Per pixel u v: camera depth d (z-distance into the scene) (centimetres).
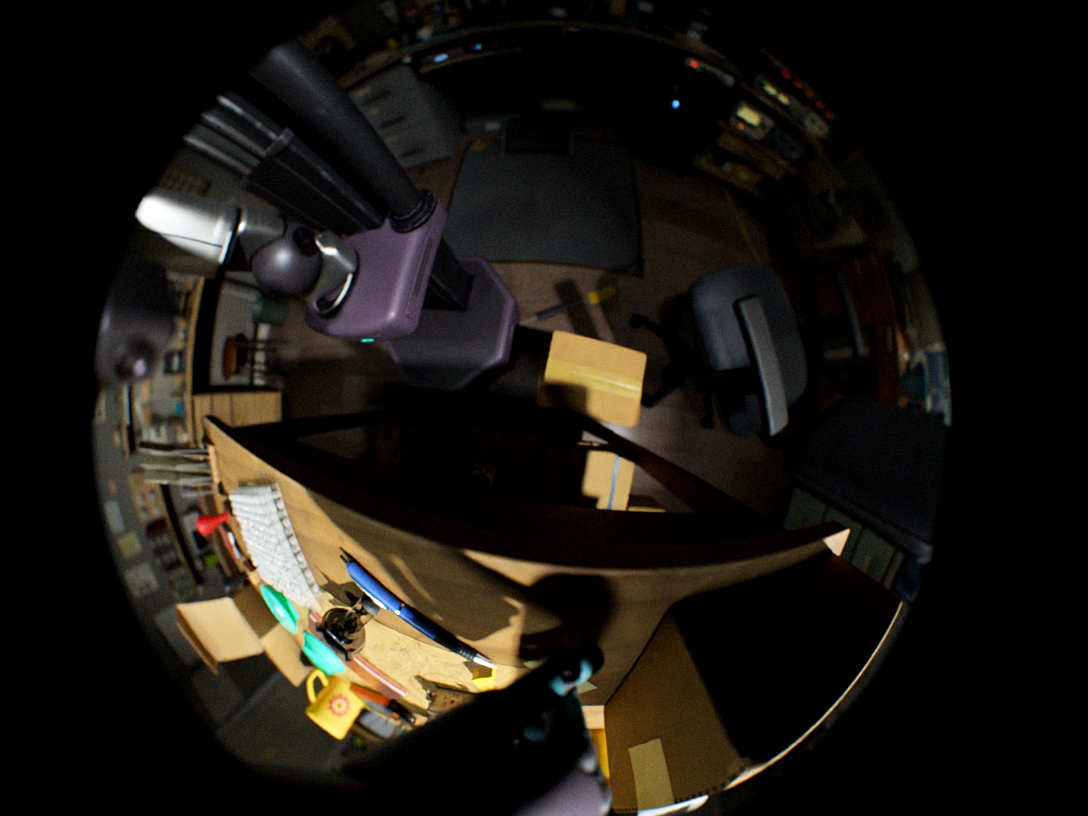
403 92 34.5
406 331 32.9
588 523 21.9
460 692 12.6
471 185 87.0
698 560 9.6
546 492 63.3
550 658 6.3
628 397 54.8
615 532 20.2
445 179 88.0
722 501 24.2
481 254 91.1
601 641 10.2
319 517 12.2
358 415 66.0
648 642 9.7
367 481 24.2
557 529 20.5
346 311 28.5
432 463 72.6
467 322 69.9
